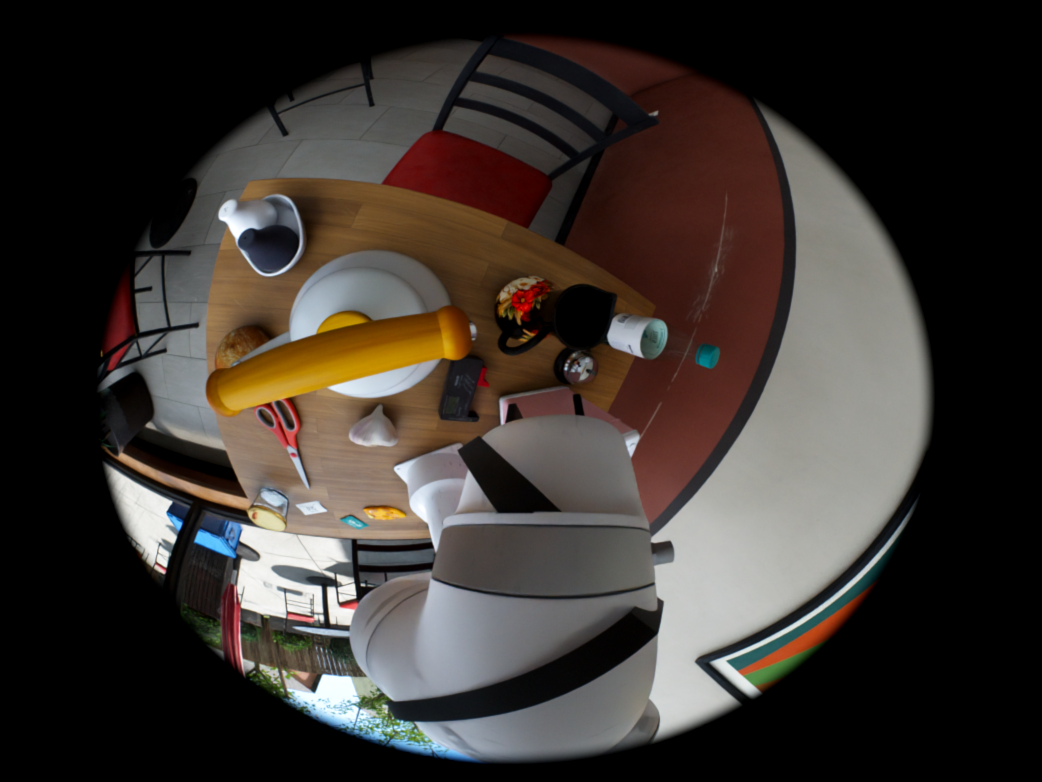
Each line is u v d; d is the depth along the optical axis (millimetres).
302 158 271
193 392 476
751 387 306
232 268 121
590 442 84
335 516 358
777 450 245
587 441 84
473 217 233
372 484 362
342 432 299
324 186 130
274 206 102
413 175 319
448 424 369
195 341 412
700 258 387
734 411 333
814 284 163
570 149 301
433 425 359
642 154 453
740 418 320
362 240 196
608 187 644
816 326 181
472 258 263
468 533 55
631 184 539
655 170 431
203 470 543
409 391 317
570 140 629
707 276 379
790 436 227
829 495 129
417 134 426
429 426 357
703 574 278
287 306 191
